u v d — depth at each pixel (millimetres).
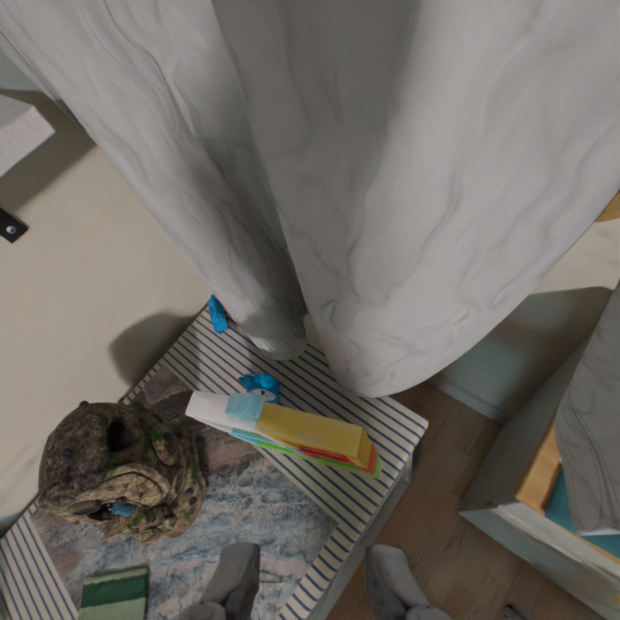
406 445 392
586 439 231
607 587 475
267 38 92
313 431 238
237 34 97
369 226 143
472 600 934
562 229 148
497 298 195
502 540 869
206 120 241
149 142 218
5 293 368
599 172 123
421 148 111
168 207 250
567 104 103
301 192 139
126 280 471
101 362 497
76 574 414
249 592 101
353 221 142
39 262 381
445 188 125
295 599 347
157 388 518
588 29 87
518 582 927
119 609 376
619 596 386
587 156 118
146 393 519
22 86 307
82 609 387
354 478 389
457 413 1184
